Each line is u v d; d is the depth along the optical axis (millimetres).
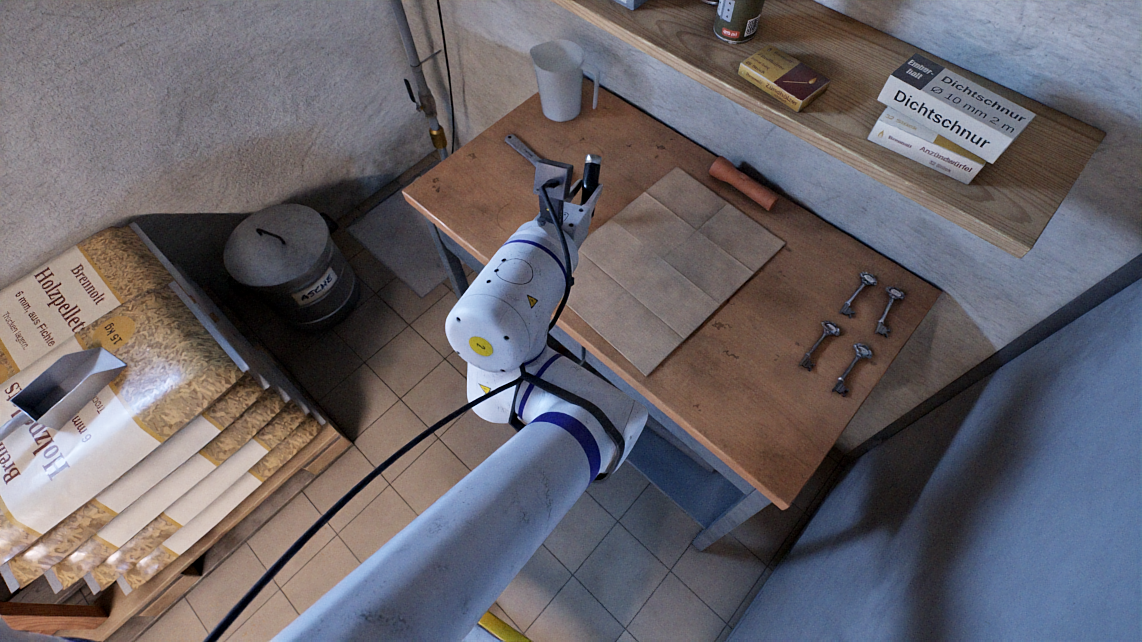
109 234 1582
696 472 1560
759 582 1621
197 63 1580
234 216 1946
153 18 1443
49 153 1448
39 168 1451
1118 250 847
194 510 1448
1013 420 866
